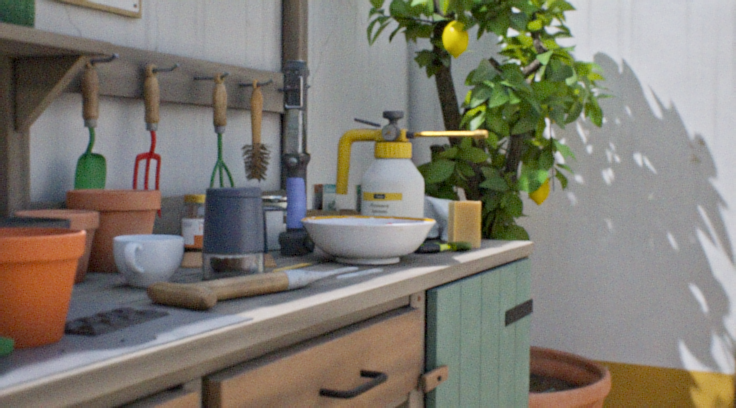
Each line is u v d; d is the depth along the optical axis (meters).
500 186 2.238
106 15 1.621
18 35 1.168
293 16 2.139
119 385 0.775
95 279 1.287
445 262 1.544
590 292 2.641
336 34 2.413
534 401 2.093
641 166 2.567
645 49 2.551
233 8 1.978
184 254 1.635
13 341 0.766
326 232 1.476
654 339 2.569
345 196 2.487
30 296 0.798
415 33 2.199
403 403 1.389
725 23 2.460
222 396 0.901
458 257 1.627
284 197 1.950
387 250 1.477
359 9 2.532
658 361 2.566
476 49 2.763
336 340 1.119
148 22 1.725
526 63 2.432
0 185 1.373
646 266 2.571
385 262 1.514
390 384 1.270
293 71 1.605
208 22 1.897
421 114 2.848
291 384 1.022
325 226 1.469
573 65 2.220
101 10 1.599
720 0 2.463
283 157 1.618
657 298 2.561
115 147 1.652
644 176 2.565
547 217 2.688
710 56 2.479
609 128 2.602
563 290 2.675
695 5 2.491
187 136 1.844
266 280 1.146
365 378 1.196
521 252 1.874
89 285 1.225
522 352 1.864
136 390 0.815
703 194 2.499
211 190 1.196
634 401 2.599
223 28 1.947
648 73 2.550
